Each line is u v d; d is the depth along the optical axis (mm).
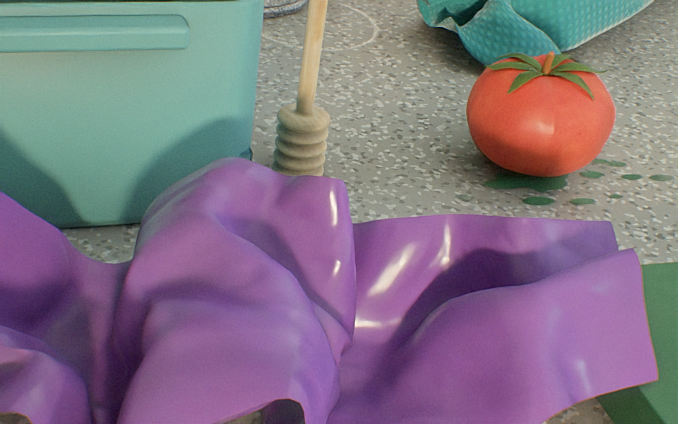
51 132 404
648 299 401
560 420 372
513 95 479
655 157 533
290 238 366
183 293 334
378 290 388
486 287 384
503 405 332
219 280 335
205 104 416
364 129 522
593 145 483
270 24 608
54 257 364
